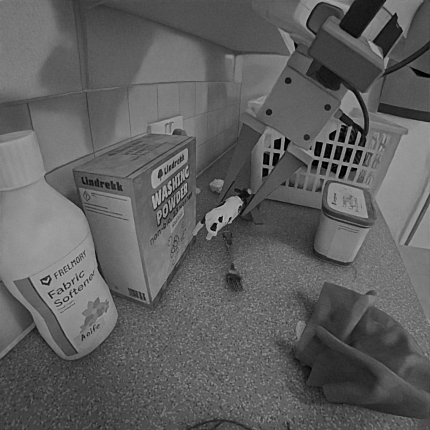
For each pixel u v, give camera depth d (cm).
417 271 55.7
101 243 30.8
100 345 28.7
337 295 31.4
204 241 50.2
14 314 26.3
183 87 57.8
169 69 51.1
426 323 30.6
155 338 30.6
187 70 58.8
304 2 11.9
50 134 27.6
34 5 21.3
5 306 24.9
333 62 9.4
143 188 26.3
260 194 28.5
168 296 37.4
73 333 24.0
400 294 36.3
